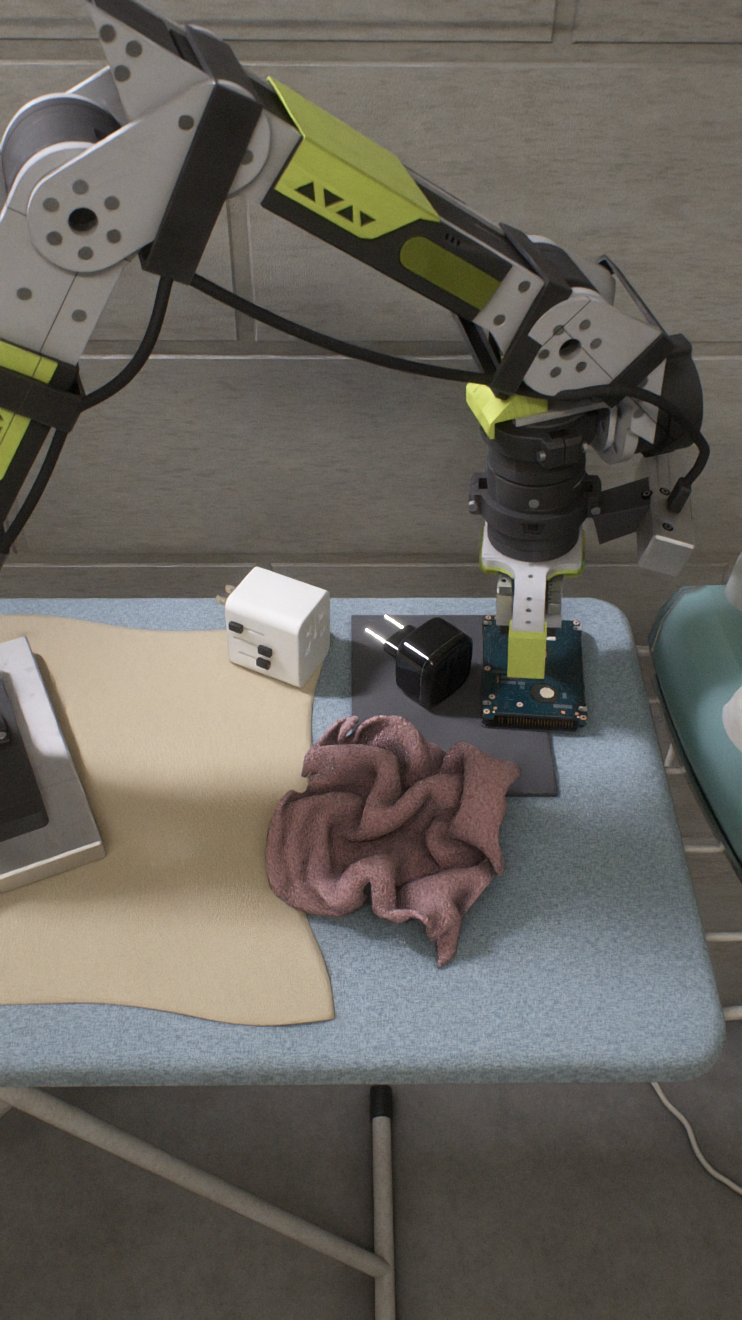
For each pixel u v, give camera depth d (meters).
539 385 0.602
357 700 0.796
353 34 0.702
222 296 0.513
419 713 0.789
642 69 0.718
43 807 0.694
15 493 0.564
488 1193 1.426
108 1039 0.630
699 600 0.796
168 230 0.486
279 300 0.827
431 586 1.026
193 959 0.663
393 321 0.840
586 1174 1.443
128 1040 0.630
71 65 0.713
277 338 0.849
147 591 1.026
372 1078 0.630
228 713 0.791
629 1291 1.352
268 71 0.717
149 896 0.691
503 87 0.725
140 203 0.481
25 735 0.752
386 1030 0.635
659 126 0.743
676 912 0.688
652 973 0.660
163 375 0.869
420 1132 1.477
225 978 0.655
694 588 0.805
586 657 0.832
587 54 0.714
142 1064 0.623
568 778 0.756
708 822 0.751
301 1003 0.644
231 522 0.971
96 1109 1.493
